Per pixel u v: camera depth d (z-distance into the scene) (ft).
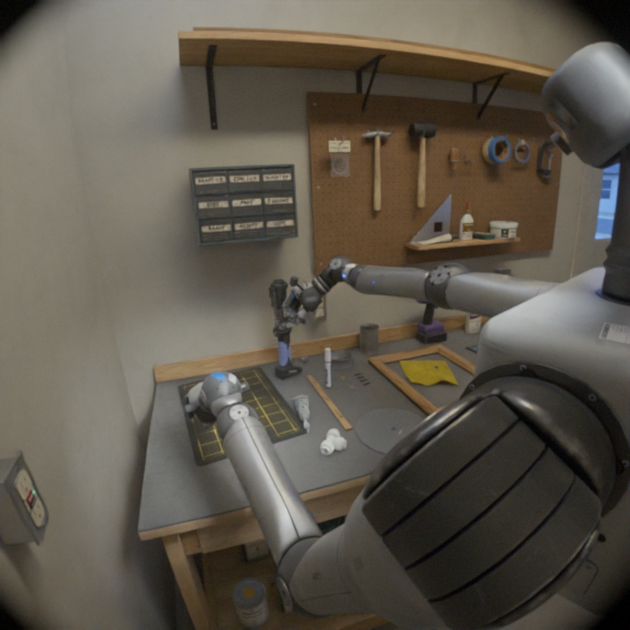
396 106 4.085
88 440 2.663
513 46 4.347
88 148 3.369
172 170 3.677
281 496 1.681
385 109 4.059
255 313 4.431
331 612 1.200
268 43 3.011
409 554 0.594
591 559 0.776
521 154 4.798
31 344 1.990
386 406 3.526
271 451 1.902
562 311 0.894
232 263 4.162
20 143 2.058
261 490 1.711
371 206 4.376
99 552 2.379
